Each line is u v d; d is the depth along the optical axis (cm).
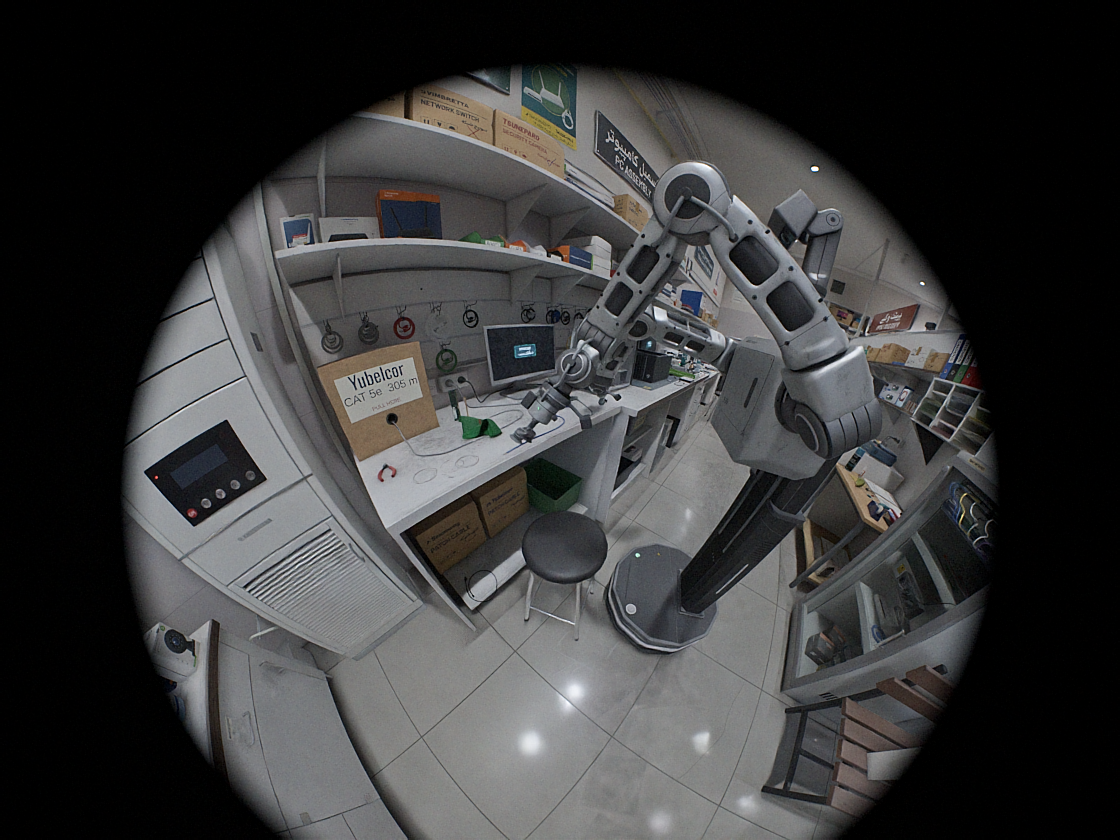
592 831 43.7
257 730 23.5
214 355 18.4
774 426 32.9
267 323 34.5
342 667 80.5
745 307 387.3
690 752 64.0
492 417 92.0
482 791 53.9
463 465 64.7
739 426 42.2
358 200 31.6
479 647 100.5
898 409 84.3
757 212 178.3
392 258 45.5
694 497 192.2
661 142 75.8
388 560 94.6
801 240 19.9
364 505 92.2
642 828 43.0
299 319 41.1
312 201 22.6
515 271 84.6
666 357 151.9
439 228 50.7
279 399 39.1
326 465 71.5
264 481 37.7
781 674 82.1
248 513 35.8
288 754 26.6
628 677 91.9
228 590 33.1
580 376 38.8
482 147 28.9
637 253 22.6
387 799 43.4
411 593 99.2
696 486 204.6
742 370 42.0
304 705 46.7
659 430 178.1
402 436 68.9
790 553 143.4
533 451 74.6
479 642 102.4
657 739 70.1
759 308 18.5
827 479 126.3
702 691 83.6
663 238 18.7
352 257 35.5
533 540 77.5
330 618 66.5
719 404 54.6
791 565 134.9
